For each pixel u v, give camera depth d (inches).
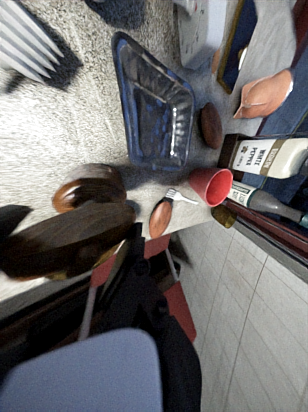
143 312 2.56
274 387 23.79
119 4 6.66
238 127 14.69
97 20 6.41
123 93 5.96
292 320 20.94
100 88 6.83
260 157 11.84
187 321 22.01
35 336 34.82
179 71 8.68
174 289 24.58
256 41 11.74
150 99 8.08
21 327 32.48
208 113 9.55
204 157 13.09
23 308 35.79
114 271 3.29
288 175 10.83
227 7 9.46
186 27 7.46
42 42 5.17
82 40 6.29
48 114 6.32
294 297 20.41
